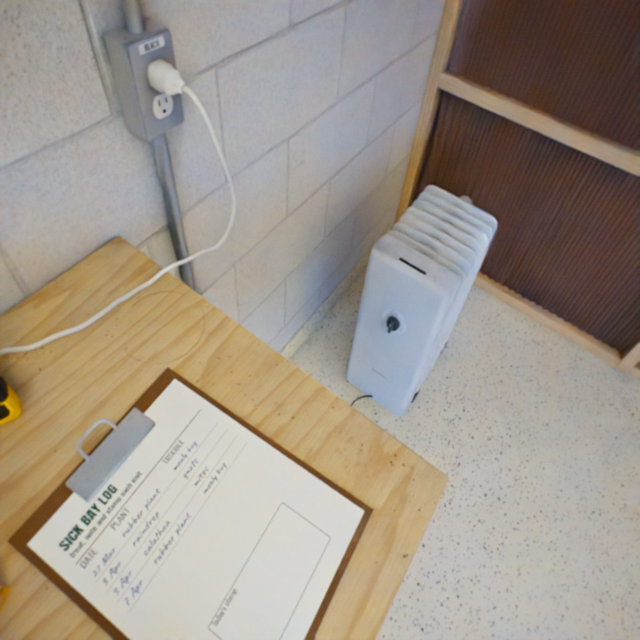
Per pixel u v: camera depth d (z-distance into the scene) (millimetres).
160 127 630
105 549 443
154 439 513
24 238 581
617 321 1792
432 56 1521
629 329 1781
